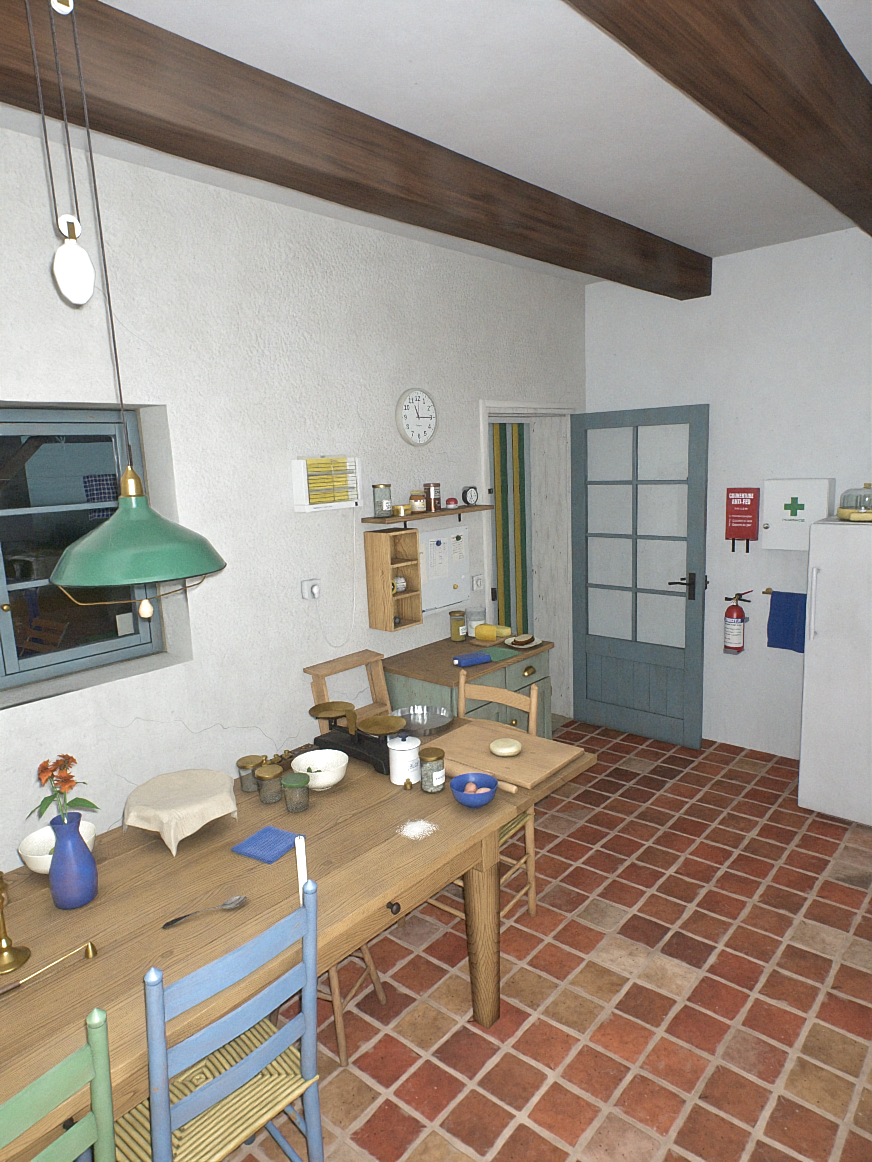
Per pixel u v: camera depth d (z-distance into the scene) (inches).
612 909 117.40
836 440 153.32
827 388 152.91
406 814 88.69
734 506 167.13
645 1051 90.17
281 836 84.42
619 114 90.89
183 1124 57.01
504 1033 93.64
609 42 74.72
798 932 110.45
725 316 163.93
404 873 76.32
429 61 76.69
